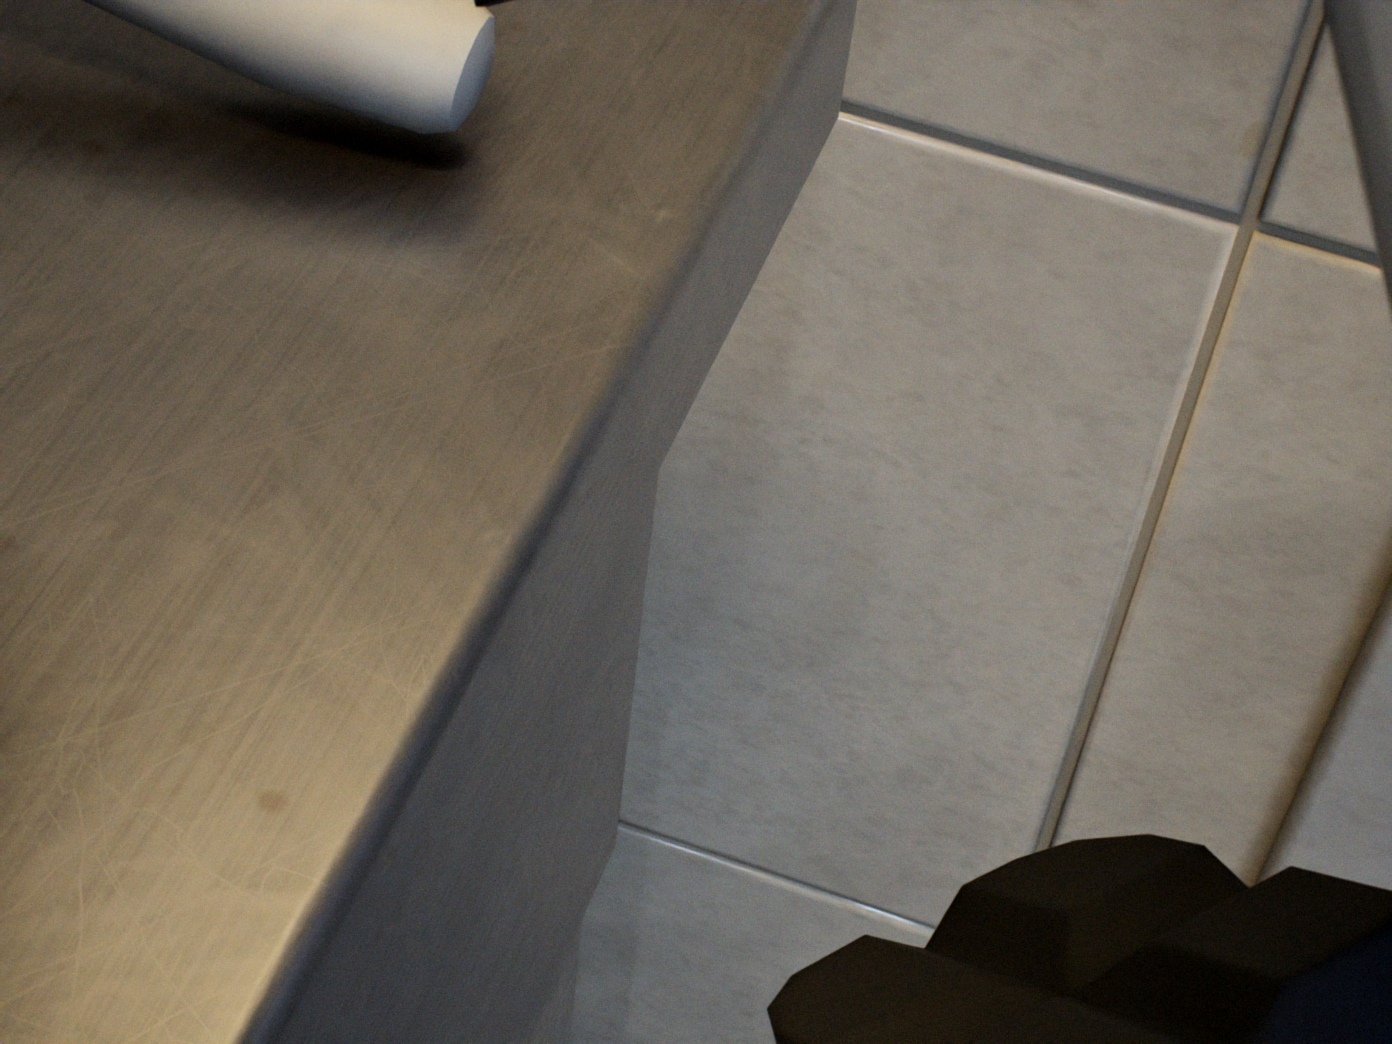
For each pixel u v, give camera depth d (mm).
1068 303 499
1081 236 487
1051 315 503
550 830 370
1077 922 86
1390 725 531
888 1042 81
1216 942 80
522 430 297
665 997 724
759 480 563
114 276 309
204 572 277
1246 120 457
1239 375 498
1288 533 522
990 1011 82
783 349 533
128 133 329
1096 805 602
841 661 597
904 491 551
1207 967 79
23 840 249
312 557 280
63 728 260
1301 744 564
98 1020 236
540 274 317
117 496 283
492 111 340
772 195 368
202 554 278
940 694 593
